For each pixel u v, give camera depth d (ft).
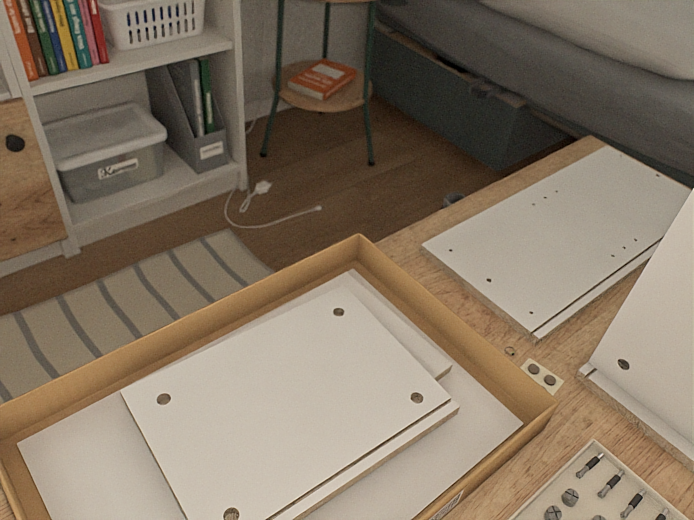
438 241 2.954
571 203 3.276
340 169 6.034
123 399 2.119
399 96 6.563
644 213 3.262
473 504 2.051
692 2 5.042
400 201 5.732
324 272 2.752
